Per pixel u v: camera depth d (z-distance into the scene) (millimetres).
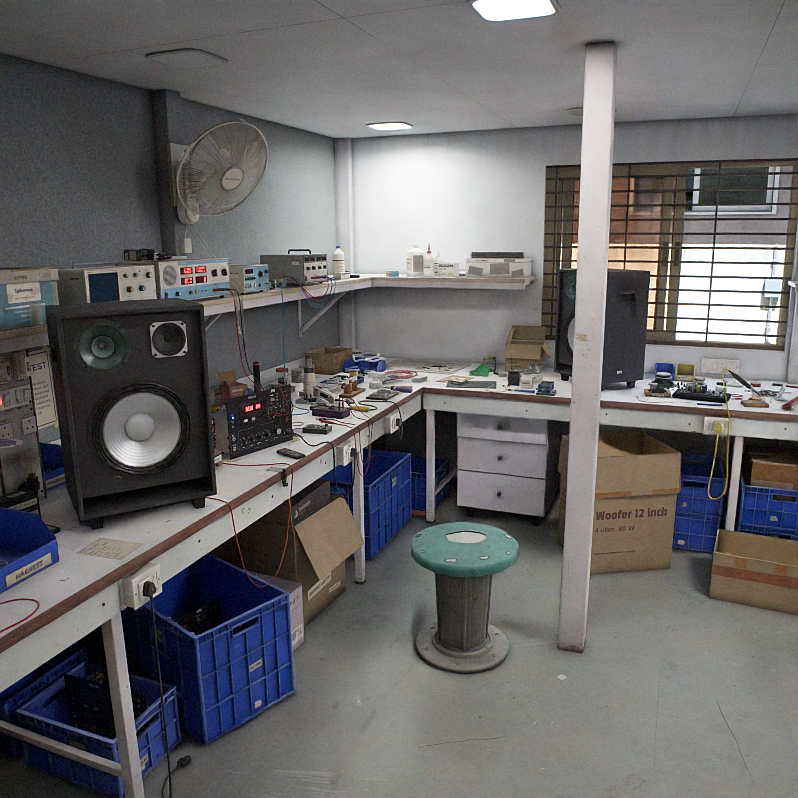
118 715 1919
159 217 3156
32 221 2526
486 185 4416
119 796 2077
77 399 1960
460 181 4472
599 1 1924
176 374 2093
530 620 3095
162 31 2162
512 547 2743
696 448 4279
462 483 4150
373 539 3700
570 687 2625
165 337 2067
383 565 3636
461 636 2788
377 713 2496
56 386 2107
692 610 3149
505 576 3502
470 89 3124
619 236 4239
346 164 4670
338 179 4713
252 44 2339
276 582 2904
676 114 3771
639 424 3571
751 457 3556
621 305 3708
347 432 3074
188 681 2332
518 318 4522
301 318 4438
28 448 2234
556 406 3712
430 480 4100
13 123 2415
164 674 2443
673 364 4165
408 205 4633
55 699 2410
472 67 2707
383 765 2243
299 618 2894
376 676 2711
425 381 4116
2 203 2404
